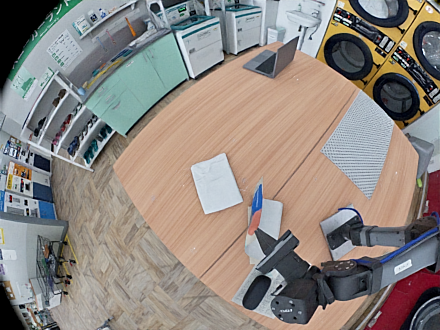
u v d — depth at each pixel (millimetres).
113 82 853
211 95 688
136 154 620
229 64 751
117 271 1164
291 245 273
